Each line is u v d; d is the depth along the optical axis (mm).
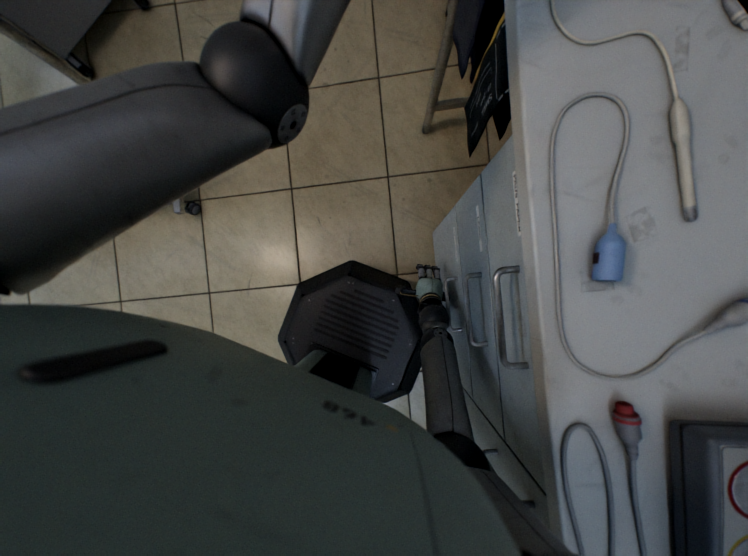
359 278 1002
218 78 250
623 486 334
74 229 195
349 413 183
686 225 324
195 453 104
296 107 278
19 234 176
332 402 191
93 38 1331
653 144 325
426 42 1218
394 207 1240
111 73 1328
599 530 336
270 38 255
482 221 548
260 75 249
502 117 555
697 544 300
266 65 249
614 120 328
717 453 284
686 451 305
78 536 70
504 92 448
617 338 331
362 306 998
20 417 94
